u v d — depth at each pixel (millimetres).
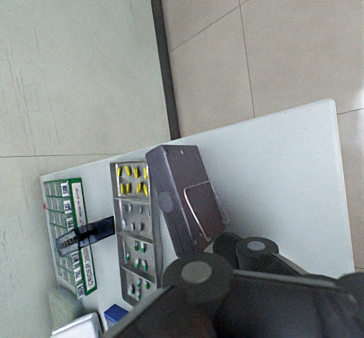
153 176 148
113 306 323
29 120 511
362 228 662
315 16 675
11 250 455
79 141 618
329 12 651
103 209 317
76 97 624
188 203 139
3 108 469
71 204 371
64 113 588
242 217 168
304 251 141
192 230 136
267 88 797
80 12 666
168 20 1067
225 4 863
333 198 127
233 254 89
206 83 967
